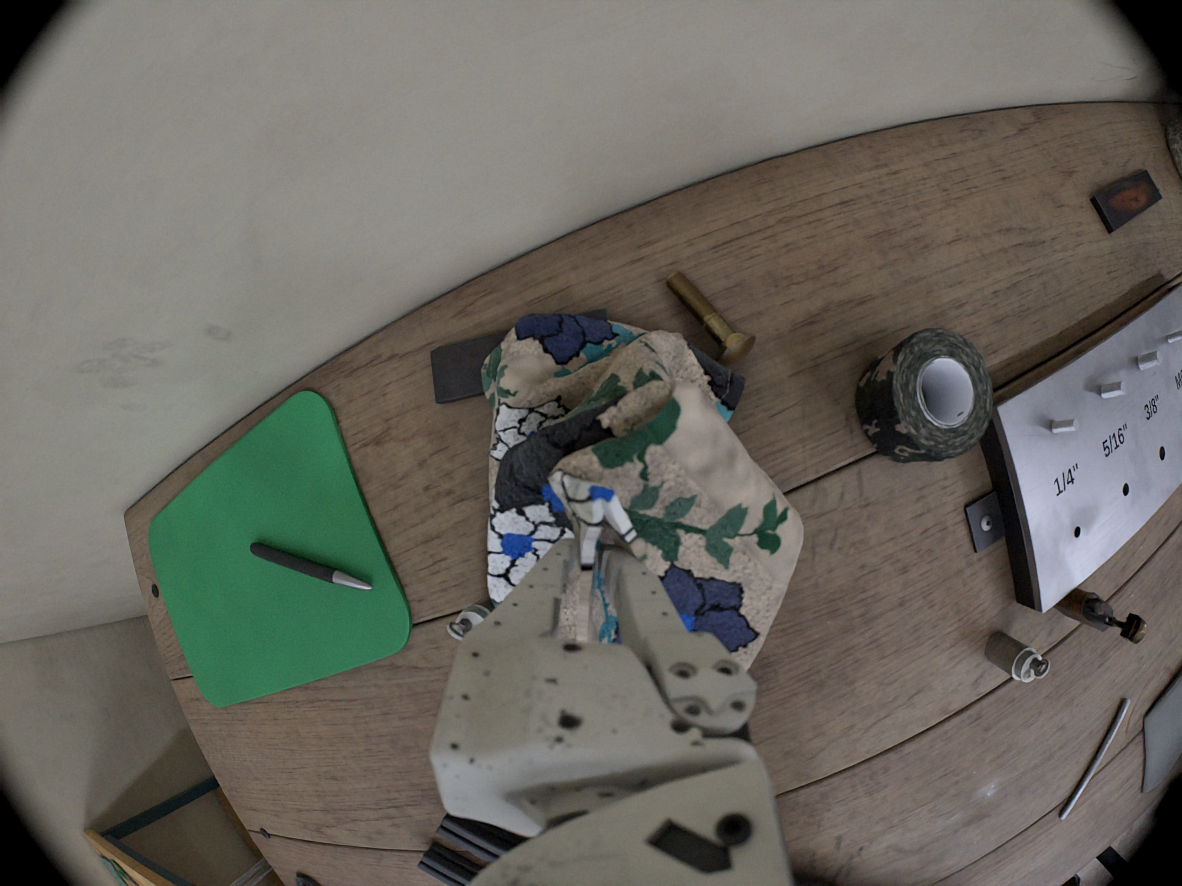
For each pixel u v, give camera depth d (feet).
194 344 0.668
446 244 0.778
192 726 1.049
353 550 0.919
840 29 0.482
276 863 0.979
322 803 0.938
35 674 2.242
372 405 0.940
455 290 0.920
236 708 1.001
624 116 0.612
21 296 0.302
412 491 0.913
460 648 0.351
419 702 0.892
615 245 0.865
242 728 0.997
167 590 1.054
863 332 0.775
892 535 0.748
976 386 0.583
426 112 0.479
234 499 0.996
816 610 0.767
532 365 0.786
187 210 0.415
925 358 0.602
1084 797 0.547
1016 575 0.670
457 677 0.323
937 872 0.639
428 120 0.493
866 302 0.775
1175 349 0.510
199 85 0.276
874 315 0.772
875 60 0.558
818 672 0.757
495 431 0.796
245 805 1.001
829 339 0.786
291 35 0.289
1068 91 0.603
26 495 0.664
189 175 0.371
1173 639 0.524
